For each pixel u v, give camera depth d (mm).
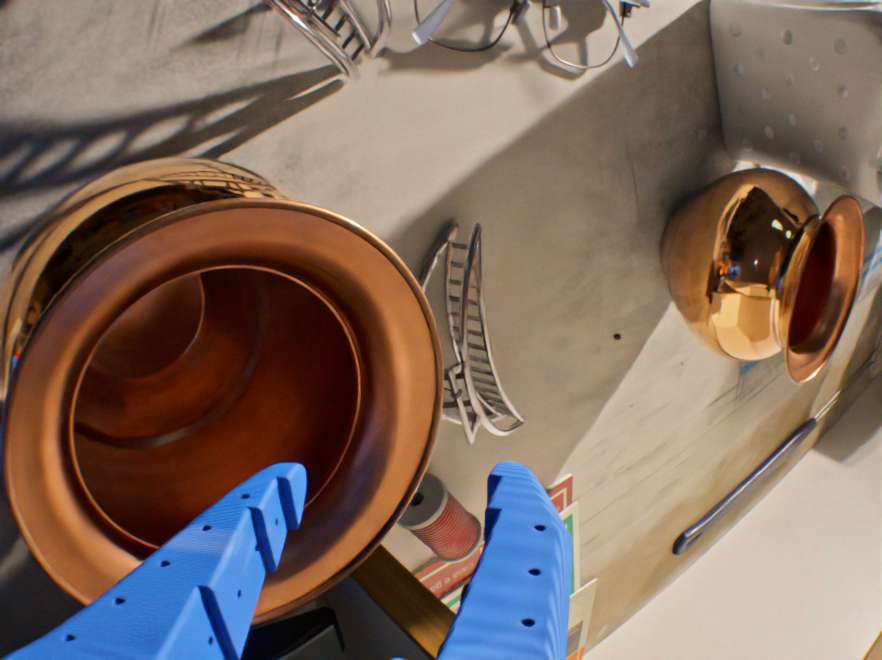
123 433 206
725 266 316
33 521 116
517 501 104
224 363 227
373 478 172
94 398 204
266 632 243
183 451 215
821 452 703
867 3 284
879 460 673
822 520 609
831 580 537
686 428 476
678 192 375
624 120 327
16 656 65
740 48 334
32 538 115
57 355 111
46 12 160
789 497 647
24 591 213
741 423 541
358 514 172
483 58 264
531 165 299
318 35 182
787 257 306
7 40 155
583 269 344
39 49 163
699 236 328
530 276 322
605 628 519
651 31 318
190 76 197
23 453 111
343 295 151
